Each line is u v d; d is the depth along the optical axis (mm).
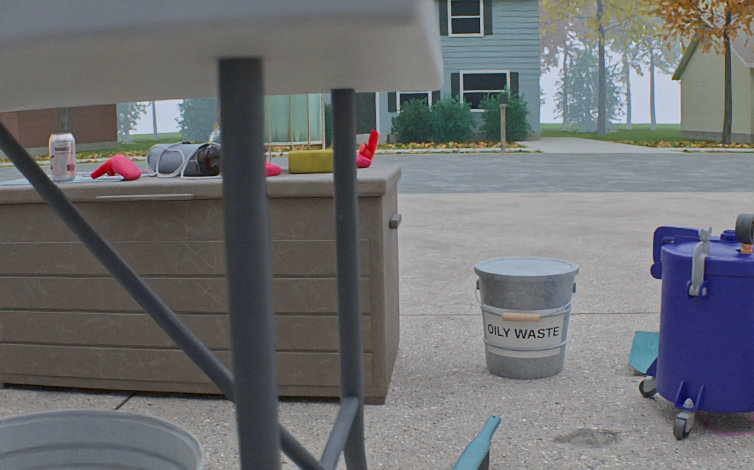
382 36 318
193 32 295
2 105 757
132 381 1893
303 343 1827
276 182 1760
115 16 294
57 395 1912
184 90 696
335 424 745
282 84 666
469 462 1341
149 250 1830
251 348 414
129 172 1853
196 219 1811
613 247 4025
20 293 1885
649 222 4978
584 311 2688
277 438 430
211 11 291
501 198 6724
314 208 1779
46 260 1863
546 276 1919
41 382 1922
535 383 1961
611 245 4091
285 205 1785
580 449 1541
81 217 628
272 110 1995
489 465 1489
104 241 631
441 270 3518
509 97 25327
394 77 608
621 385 1913
